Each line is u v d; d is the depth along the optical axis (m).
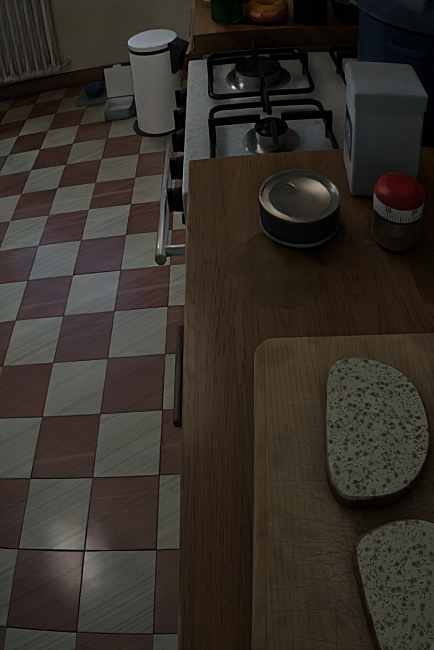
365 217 0.659
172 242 2.206
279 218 0.615
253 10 1.157
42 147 2.906
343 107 0.973
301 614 0.349
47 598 1.298
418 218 0.588
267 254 0.627
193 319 0.571
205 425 0.483
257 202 0.698
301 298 0.576
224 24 1.193
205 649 0.356
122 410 1.682
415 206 0.575
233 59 1.063
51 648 1.209
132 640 1.218
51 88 3.454
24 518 1.456
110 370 1.793
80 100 3.267
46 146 2.907
